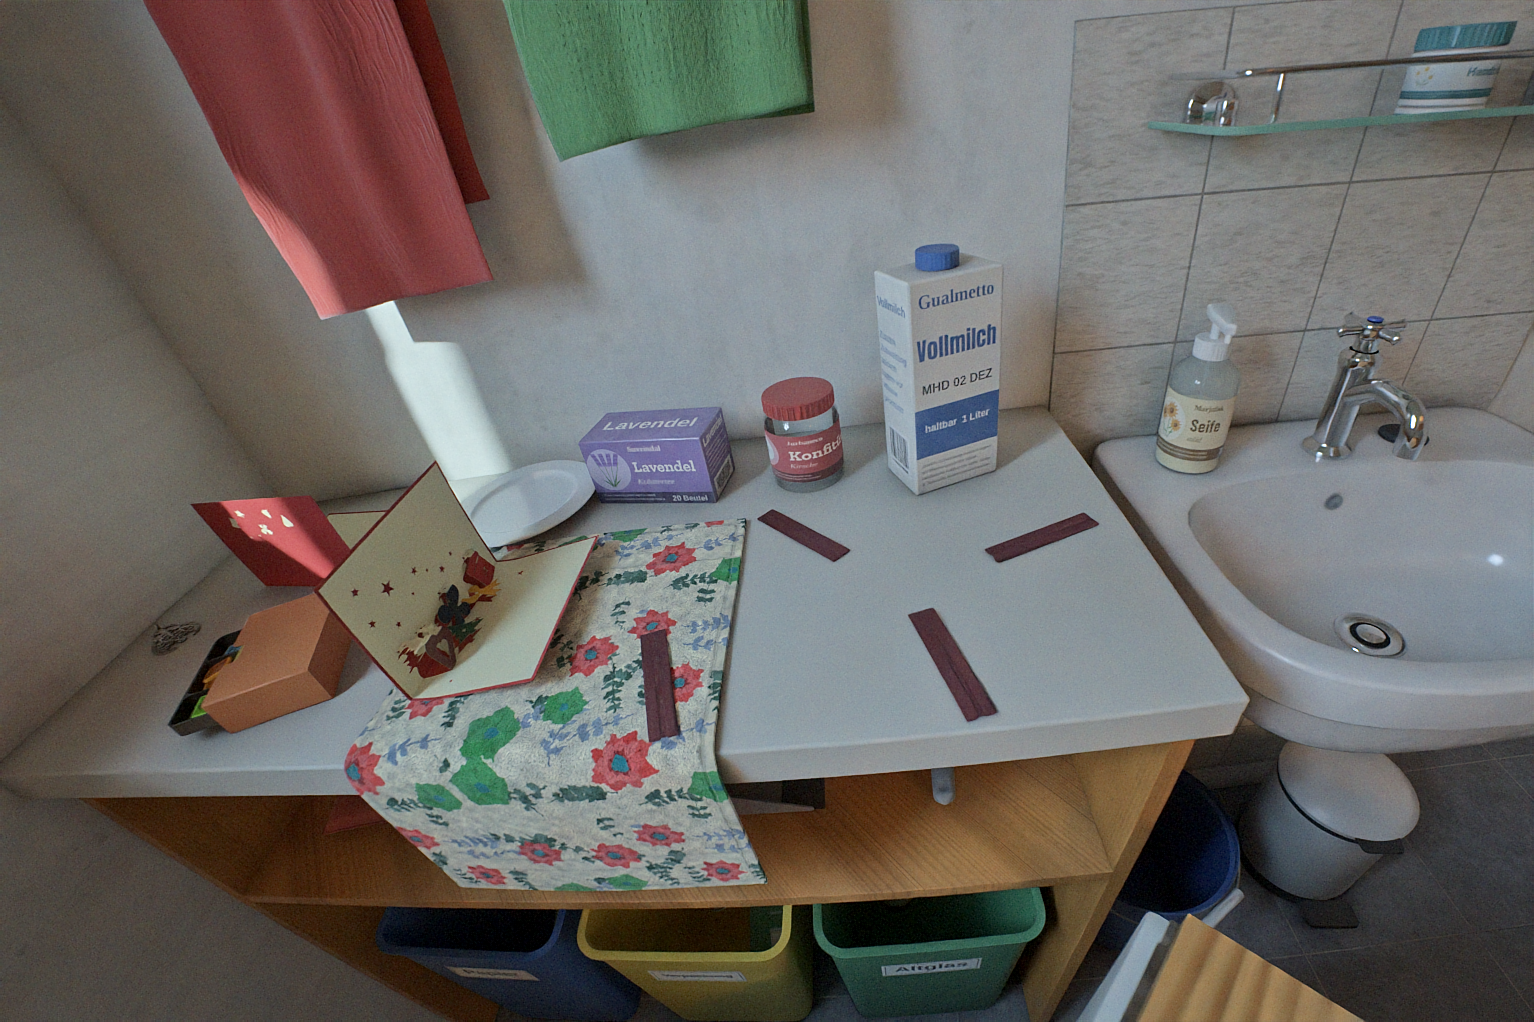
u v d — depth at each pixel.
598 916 0.797
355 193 0.476
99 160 0.516
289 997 0.680
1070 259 0.577
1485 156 0.500
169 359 0.631
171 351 0.634
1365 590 0.623
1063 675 0.384
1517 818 1.003
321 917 0.713
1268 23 0.451
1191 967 0.333
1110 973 0.420
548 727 0.403
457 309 0.618
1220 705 0.349
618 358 0.654
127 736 0.454
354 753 0.403
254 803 0.650
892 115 0.512
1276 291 0.587
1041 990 0.826
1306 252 0.562
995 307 0.486
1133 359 0.638
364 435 0.709
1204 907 0.793
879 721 0.378
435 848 0.453
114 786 0.436
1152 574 0.443
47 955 0.463
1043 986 0.813
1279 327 0.609
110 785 0.436
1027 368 0.656
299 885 0.622
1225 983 0.323
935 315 0.472
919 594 0.464
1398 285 0.576
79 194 0.534
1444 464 0.579
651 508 0.617
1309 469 0.595
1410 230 0.543
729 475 0.638
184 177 0.529
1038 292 0.605
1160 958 0.356
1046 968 0.791
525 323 0.629
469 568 0.521
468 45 0.476
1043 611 0.431
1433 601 0.596
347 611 0.397
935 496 0.563
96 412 0.554
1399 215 0.536
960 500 0.553
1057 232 0.569
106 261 0.568
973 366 0.509
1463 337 0.606
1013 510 0.530
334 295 0.526
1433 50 0.398
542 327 0.632
